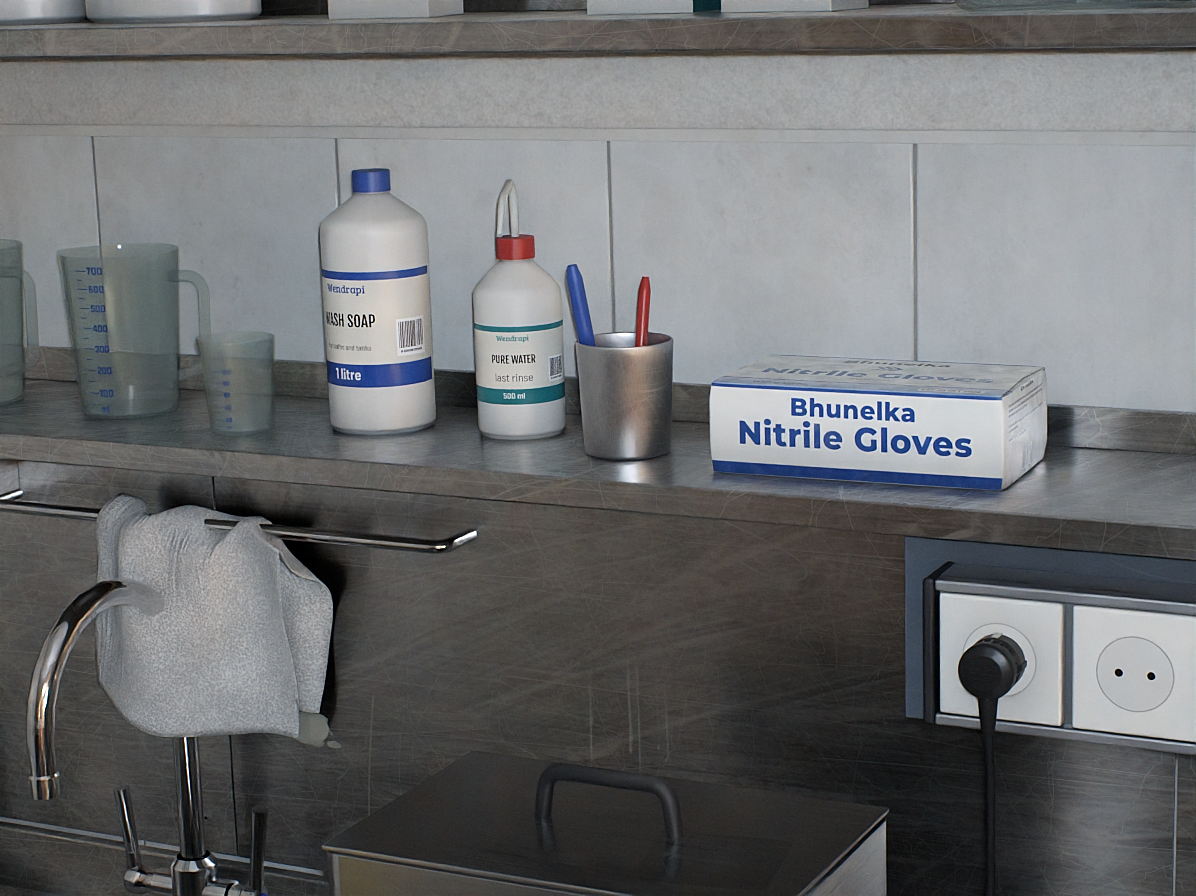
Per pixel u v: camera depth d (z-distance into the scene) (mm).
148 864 2217
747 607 1902
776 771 1920
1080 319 1744
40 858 2276
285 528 2027
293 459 1805
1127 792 1791
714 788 1679
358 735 2097
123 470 2155
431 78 1944
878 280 1808
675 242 1877
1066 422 1746
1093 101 1708
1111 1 1650
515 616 2001
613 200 1893
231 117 2039
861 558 1849
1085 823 1811
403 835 1609
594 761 1994
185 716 2082
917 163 1776
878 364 1736
